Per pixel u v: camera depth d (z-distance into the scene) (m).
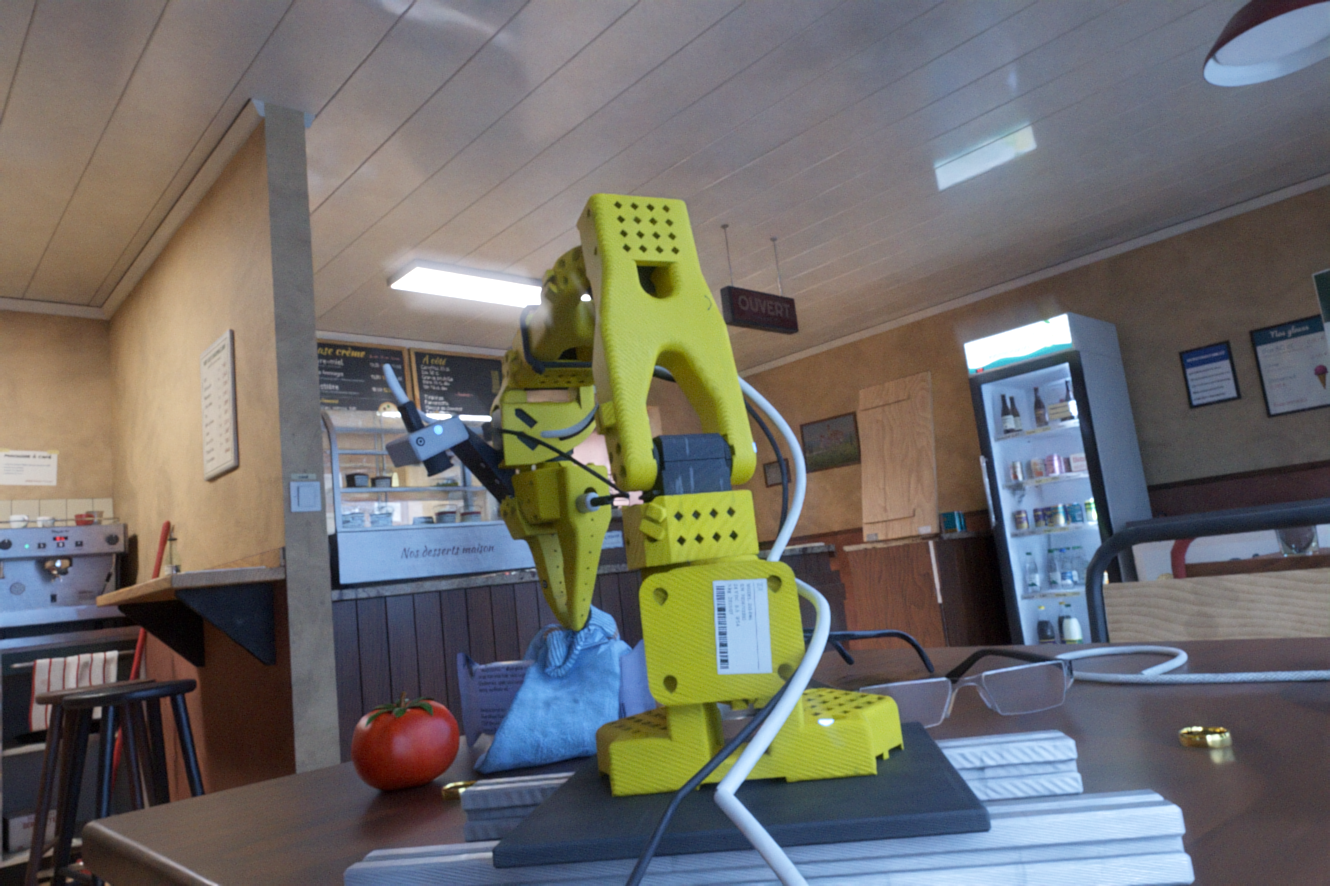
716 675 0.286
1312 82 3.359
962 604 4.905
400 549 2.772
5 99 2.562
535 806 0.360
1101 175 4.011
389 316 4.816
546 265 4.333
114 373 4.151
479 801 0.360
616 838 0.248
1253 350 4.526
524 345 0.511
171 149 2.923
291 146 2.747
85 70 2.472
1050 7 2.693
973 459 5.649
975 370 4.948
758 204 3.898
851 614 6.306
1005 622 5.173
